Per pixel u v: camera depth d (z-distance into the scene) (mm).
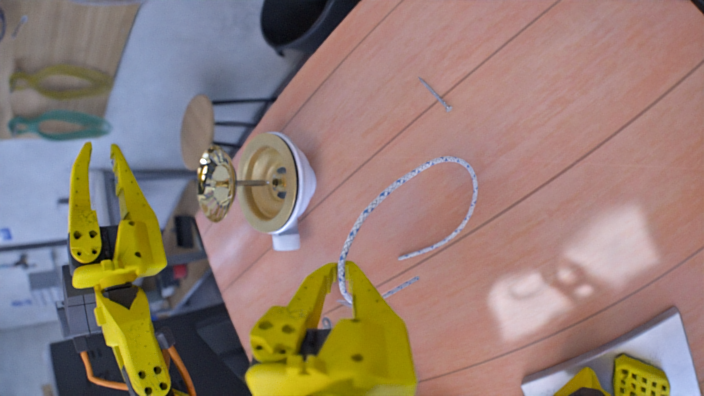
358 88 351
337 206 380
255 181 350
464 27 269
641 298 187
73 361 832
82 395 714
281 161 375
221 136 1914
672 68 156
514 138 253
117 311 144
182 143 1236
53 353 812
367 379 104
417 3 296
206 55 1306
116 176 189
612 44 187
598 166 209
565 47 214
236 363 1164
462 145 284
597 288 213
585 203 218
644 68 173
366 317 144
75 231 138
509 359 262
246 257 509
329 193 387
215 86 1516
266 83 1693
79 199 155
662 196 175
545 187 239
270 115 450
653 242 181
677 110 159
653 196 180
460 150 285
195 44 1216
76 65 909
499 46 251
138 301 158
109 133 1266
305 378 103
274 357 111
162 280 2391
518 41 239
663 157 172
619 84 190
